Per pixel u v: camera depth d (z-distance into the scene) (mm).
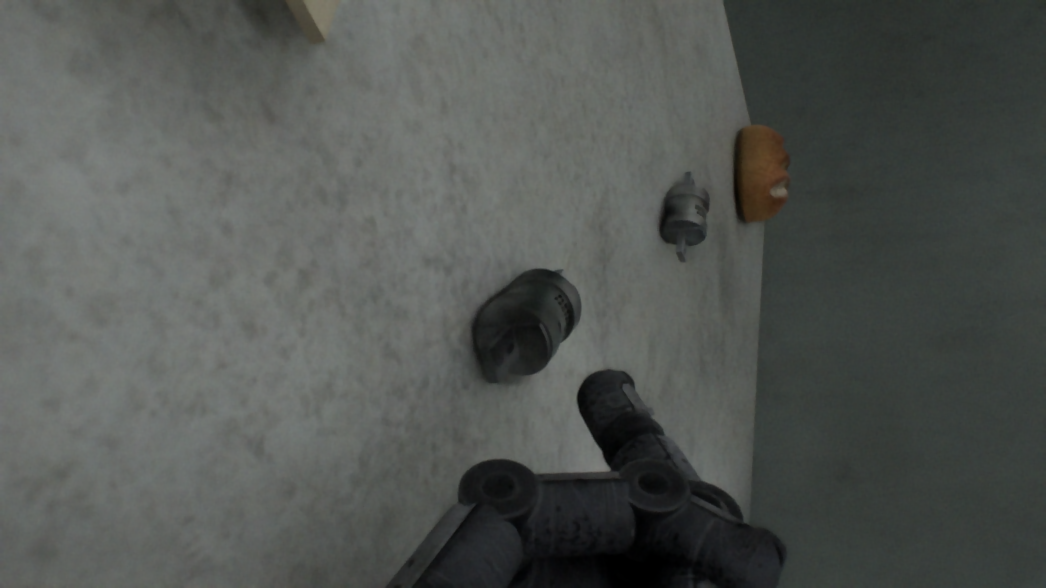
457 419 230
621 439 185
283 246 167
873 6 1044
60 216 122
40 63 121
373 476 191
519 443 267
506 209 268
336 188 184
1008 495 628
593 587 158
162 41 141
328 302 179
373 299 195
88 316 125
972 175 821
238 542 151
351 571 182
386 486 196
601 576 159
